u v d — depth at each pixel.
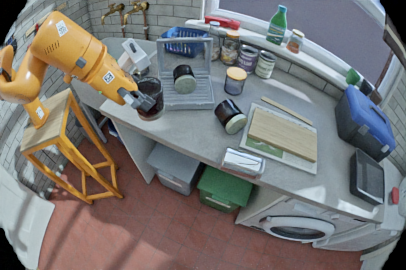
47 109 0.579
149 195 1.319
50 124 0.546
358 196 0.439
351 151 0.566
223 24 0.722
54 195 1.161
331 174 0.504
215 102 0.642
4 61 0.086
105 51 0.231
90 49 0.199
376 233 0.454
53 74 0.901
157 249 1.086
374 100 0.546
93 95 0.859
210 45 0.581
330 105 0.710
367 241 0.596
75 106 0.743
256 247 1.129
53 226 0.982
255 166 0.443
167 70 0.663
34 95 0.166
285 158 0.520
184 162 1.049
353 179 0.462
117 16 0.905
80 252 0.931
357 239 0.611
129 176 1.389
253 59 0.690
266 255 1.086
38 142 0.491
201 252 1.102
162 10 0.797
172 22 0.849
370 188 0.432
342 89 0.689
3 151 0.497
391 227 0.340
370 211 0.402
